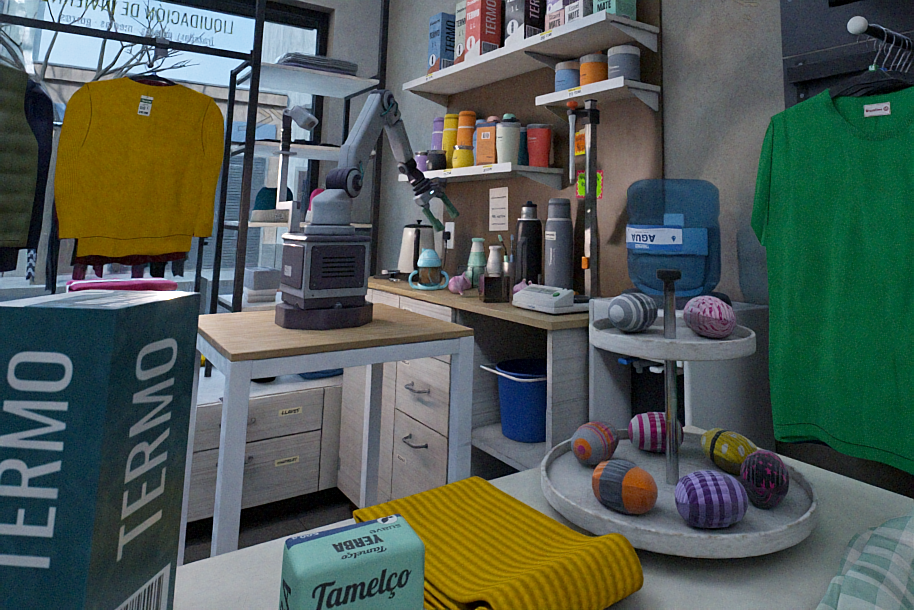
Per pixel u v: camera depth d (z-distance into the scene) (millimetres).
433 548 717
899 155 1109
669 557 765
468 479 896
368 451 1832
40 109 2340
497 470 1931
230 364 1190
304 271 1461
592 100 1909
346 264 1515
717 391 1376
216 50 2471
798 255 1234
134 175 2397
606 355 1590
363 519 774
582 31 1918
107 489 444
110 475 447
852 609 588
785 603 676
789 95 1565
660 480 910
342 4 3525
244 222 2410
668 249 1467
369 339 1354
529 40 2074
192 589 683
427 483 1920
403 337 1398
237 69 2740
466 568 676
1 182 2151
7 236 2159
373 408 1854
